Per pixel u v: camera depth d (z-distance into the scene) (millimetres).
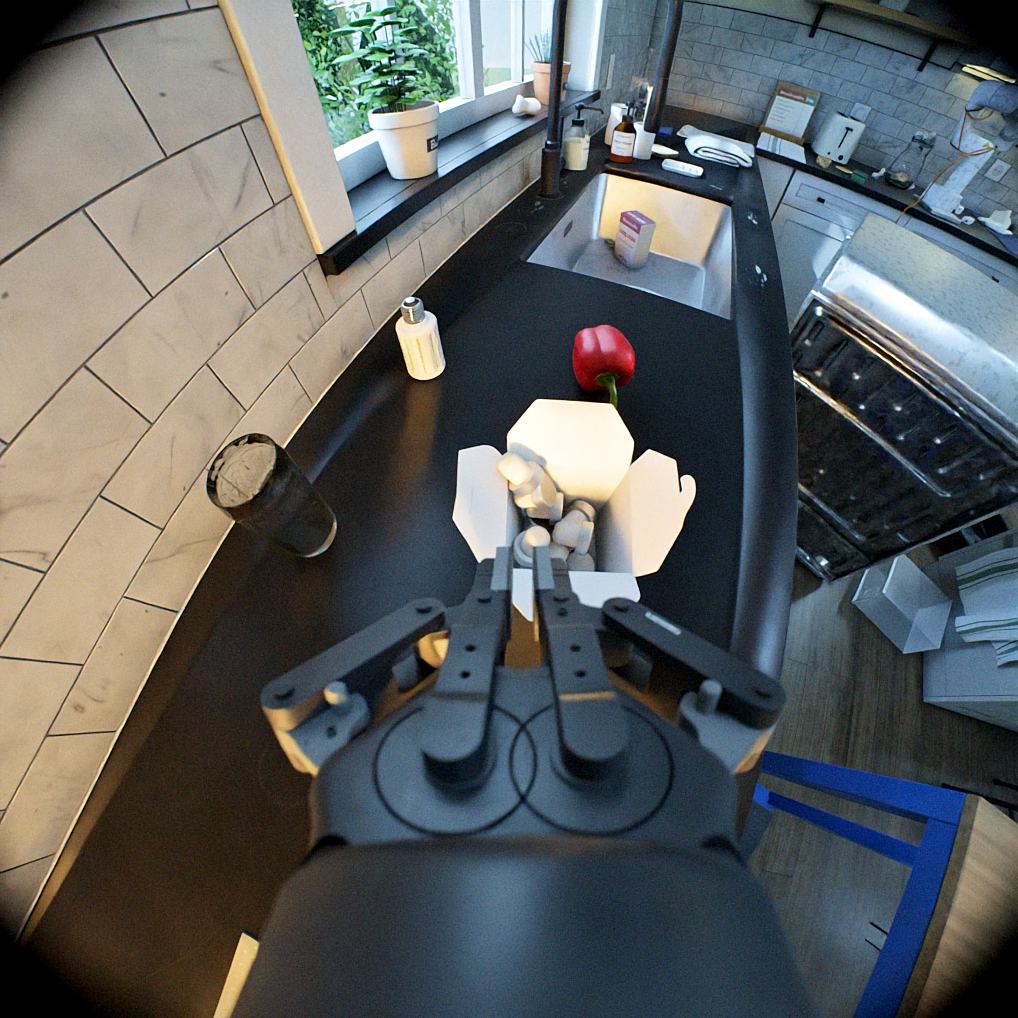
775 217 1370
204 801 260
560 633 93
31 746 197
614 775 59
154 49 139
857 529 994
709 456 427
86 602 235
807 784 446
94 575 239
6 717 178
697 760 61
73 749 233
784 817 910
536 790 58
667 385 475
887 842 467
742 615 344
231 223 253
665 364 493
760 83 1225
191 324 262
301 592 357
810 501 1087
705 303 905
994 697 776
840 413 829
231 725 295
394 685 99
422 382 476
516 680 86
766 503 399
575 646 89
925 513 776
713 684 78
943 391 599
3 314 136
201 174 209
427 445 433
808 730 1030
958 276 641
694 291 987
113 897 209
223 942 205
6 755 178
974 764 899
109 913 202
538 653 334
